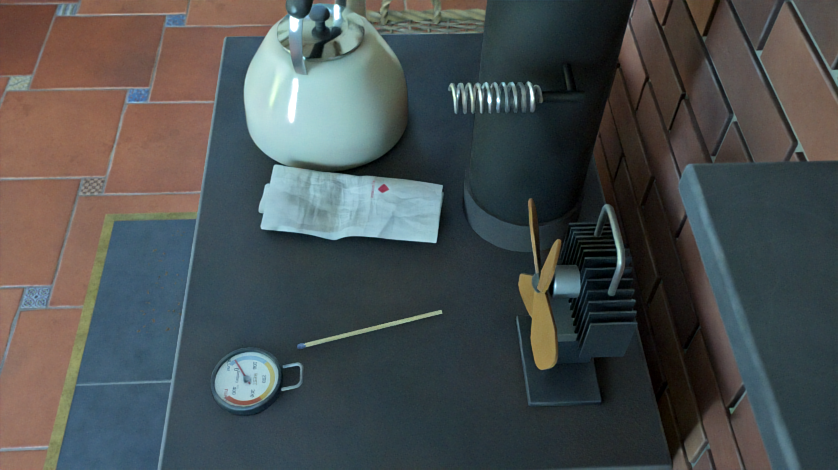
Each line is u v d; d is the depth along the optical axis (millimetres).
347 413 767
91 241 1847
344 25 910
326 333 820
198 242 889
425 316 831
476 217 887
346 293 851
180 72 2208
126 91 2158
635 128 1107
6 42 2269
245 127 1000
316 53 887
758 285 430
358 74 900
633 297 1134
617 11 666
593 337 673
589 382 784
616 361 807
